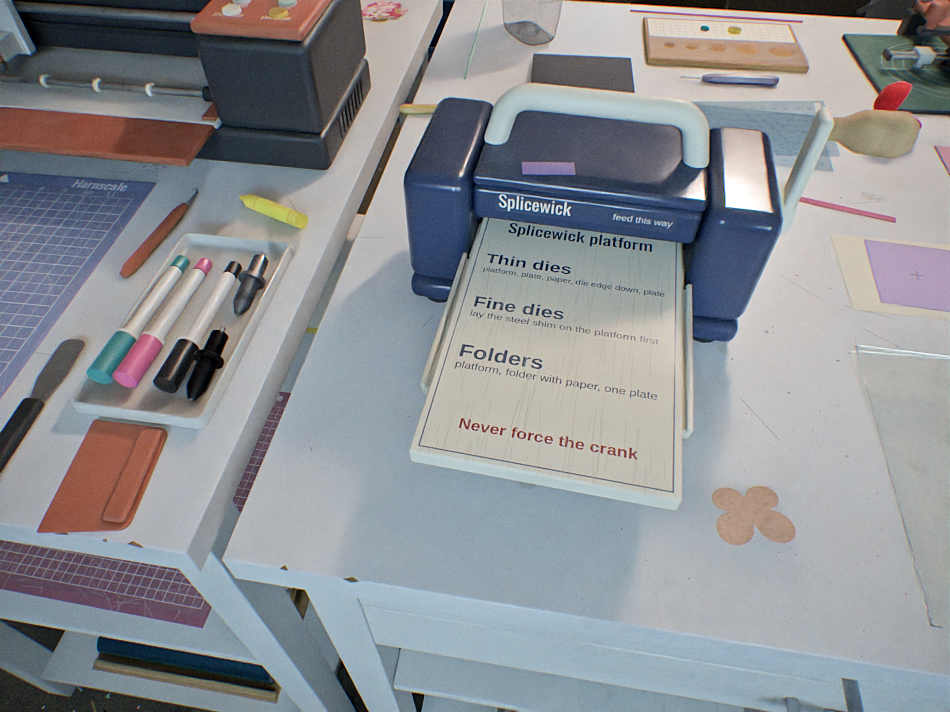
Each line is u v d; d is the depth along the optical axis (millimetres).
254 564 415
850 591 401
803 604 397
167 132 647
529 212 482
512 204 480
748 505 439
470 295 465
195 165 700
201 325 525
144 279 586
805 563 413
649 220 465
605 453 380
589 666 553
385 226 632
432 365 437
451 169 472
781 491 446
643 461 376
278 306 563
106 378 493
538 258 490
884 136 422
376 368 518
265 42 588
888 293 567
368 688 756
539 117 517
